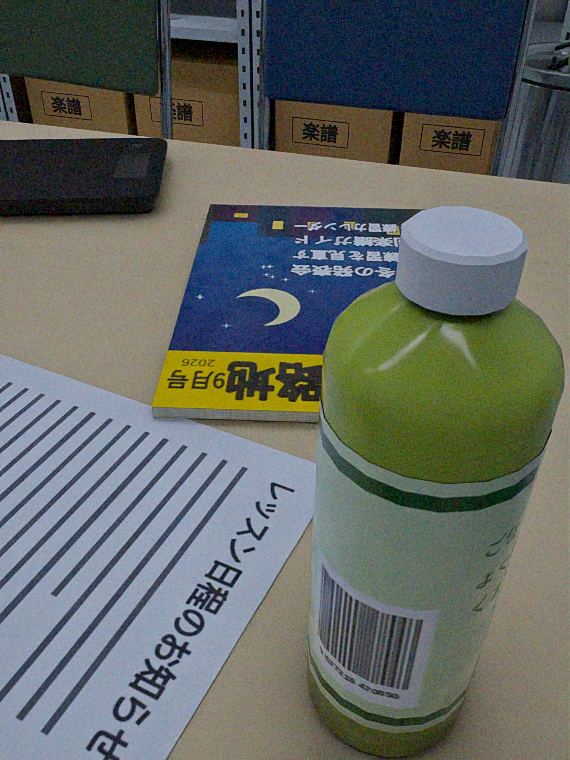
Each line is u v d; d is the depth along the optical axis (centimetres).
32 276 57.4
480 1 104.9
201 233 63.7
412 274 17.2
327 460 20.7
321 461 21.2
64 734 28.4
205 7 234.1
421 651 22.9
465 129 210.5
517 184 73.2
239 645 31.7
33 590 33.8
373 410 17.8
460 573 20.5
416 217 17.9
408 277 17.4
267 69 118.1
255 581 34.3
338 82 115.9
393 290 18.9
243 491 38.9
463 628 22.7
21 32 125.2
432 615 21.7
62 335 50.8
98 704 29.4
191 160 77.6
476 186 72.7
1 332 51.0
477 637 23.9
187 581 34.2
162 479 39.6
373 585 21.5
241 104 219.4
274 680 30.4
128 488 39.0
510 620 32.8
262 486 39.2
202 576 34.5
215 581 34.3
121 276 57.5
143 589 33.9
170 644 31.6
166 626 32.3
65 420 43.4
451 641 22.9
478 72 109.6
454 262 16.4
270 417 43.4
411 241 17.0
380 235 61.8
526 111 150.3
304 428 43.1
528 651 31.6
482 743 28.4
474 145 212.5
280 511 37.8
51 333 51.0
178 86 227.3
